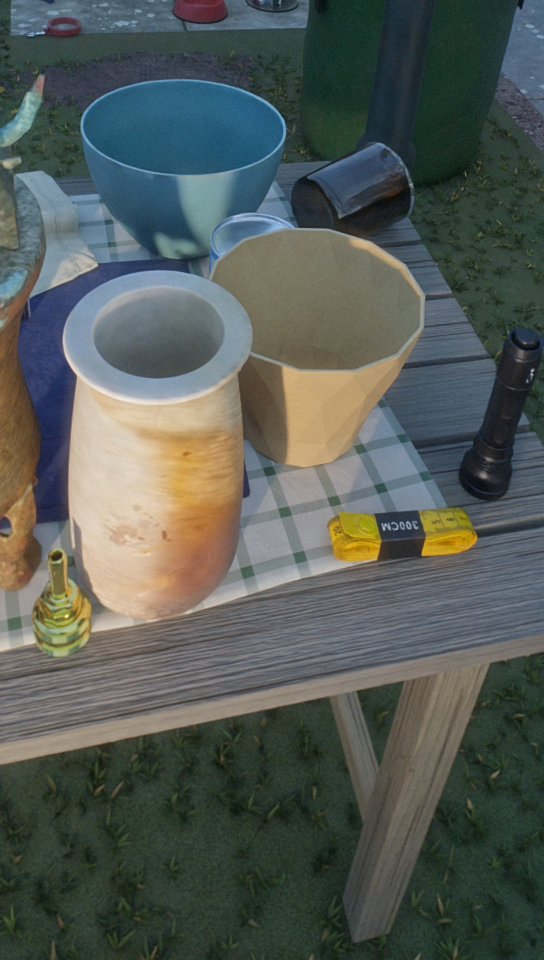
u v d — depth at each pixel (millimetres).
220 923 1019
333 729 1201
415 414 713
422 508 638
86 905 1024
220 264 652
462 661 563
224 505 514
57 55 2771
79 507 512
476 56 2110
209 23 3047
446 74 2111
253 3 3184
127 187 758
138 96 883
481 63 2137
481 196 2301
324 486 648
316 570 592
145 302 512
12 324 455
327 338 715
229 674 533
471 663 567
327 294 706
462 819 1125
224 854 1074
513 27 3235
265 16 3136
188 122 909
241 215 771
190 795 1120
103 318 493
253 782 1141
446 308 823
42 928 1003
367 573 595
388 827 863
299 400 590
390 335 670
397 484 654
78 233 866
